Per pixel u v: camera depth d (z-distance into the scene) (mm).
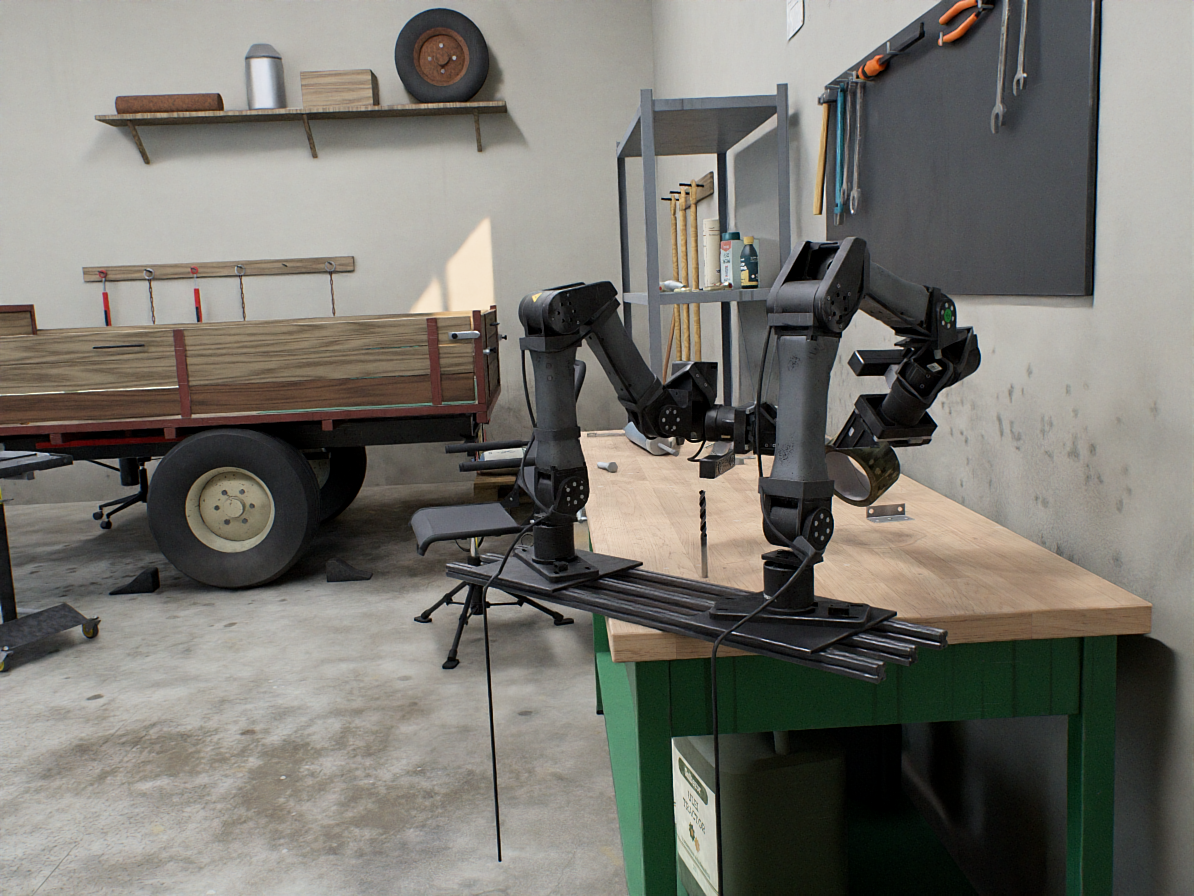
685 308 5768
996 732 2077
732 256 3733
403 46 7122
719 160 4554
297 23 7296
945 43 2075
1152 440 1486
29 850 2755
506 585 1623
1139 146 1483
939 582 1568
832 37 2967
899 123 2409
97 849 2740
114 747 3366
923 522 1947
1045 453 1808
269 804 2933
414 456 7742
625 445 3050
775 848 1834
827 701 1469
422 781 3025
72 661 4208
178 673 4010
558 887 2460
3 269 7439
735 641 1325
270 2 7270
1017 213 1836
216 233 7465
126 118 7051
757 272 3619
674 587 1571
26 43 7243
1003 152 1879
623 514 2131
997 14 1879
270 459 5015
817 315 1294
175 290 7507
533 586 1551
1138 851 1584
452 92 7176
